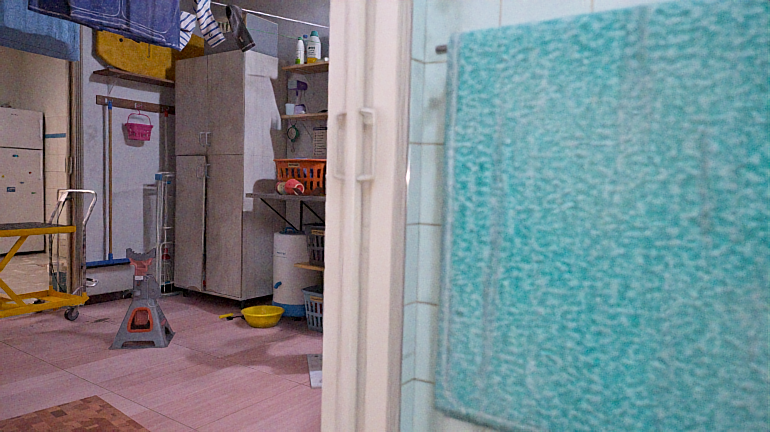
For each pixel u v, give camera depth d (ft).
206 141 13.109
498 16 2.991
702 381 2.247
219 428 6.847
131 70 13.448
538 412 2.652
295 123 13.420
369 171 3.097
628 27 2.366
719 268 2.202
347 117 3.054
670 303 2.335
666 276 2.345
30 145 20.770
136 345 10.070
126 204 13.808
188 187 13.661
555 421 2.611
